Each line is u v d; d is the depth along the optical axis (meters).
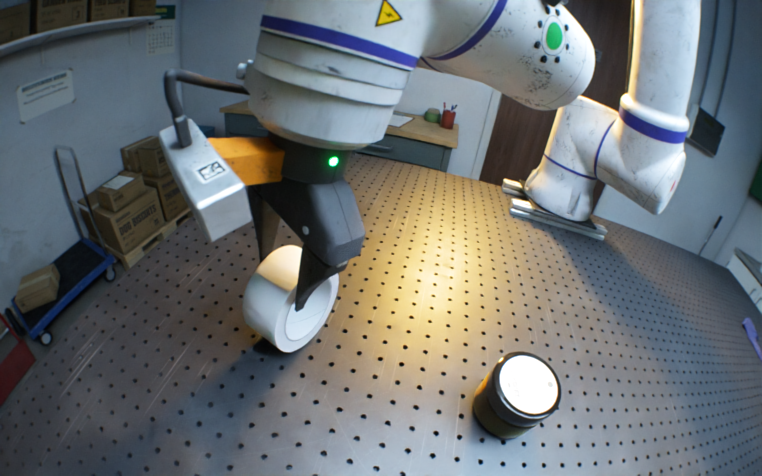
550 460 0.220
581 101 0.506
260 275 0.268
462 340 0.355
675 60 0.256
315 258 0.206
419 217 0.597
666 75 0.285
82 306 1.112
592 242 0.622
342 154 0.183
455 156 1.783
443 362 0.326
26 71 0.609
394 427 0.254
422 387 0.296
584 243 0.611
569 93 0.192
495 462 0.224
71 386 0.186
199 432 0.211
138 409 0.211
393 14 0.112
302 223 0.197
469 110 1.604
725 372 0.274
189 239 0.443
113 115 1.409
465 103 1.588
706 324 0.394
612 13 1.000
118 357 0.243
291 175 0.178
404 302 0.400
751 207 1.035
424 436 0.248
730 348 0.323
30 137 0.805
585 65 0.171
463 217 0.623
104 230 1.283
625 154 0.437
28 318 0.749
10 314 0.686
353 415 0.261
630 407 0.262
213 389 0.253
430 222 0.586
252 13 1.528
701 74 0.907
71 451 0.130
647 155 0.390
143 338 0.276
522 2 0.123
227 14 1.551
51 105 0.885
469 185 0.779
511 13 0.127
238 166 0.148
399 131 1.304
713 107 0.966
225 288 0.372
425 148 1.333
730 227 1.267
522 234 0.599
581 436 0.240
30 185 0.888
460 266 0.481
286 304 0.257
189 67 1.840
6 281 0.757
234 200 0.123
